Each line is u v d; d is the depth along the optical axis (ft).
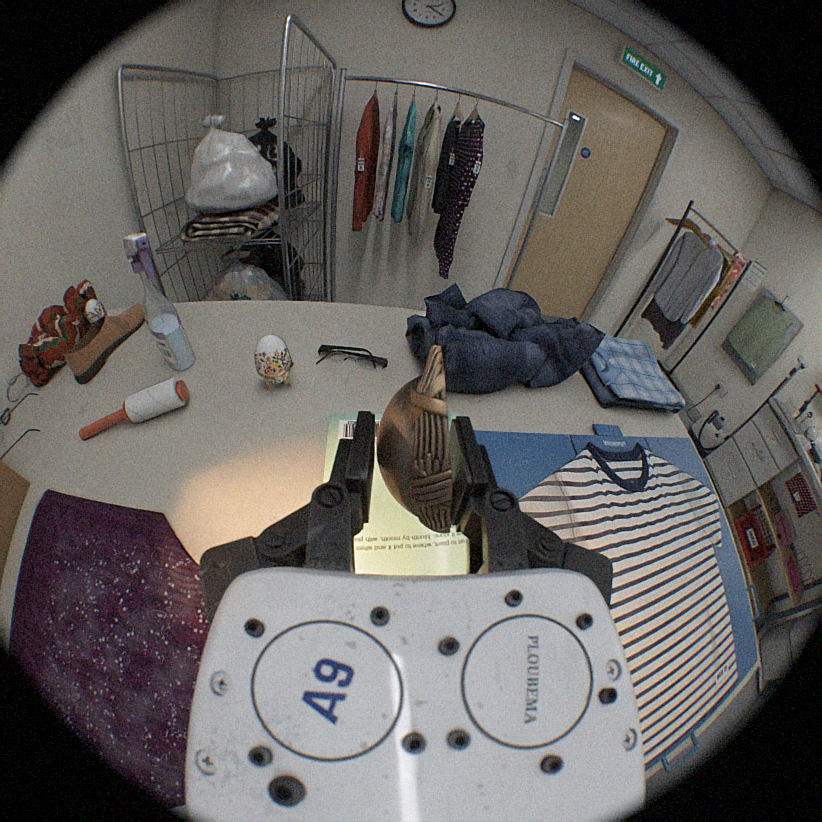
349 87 2.940
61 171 0.887
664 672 0.617
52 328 1.141
